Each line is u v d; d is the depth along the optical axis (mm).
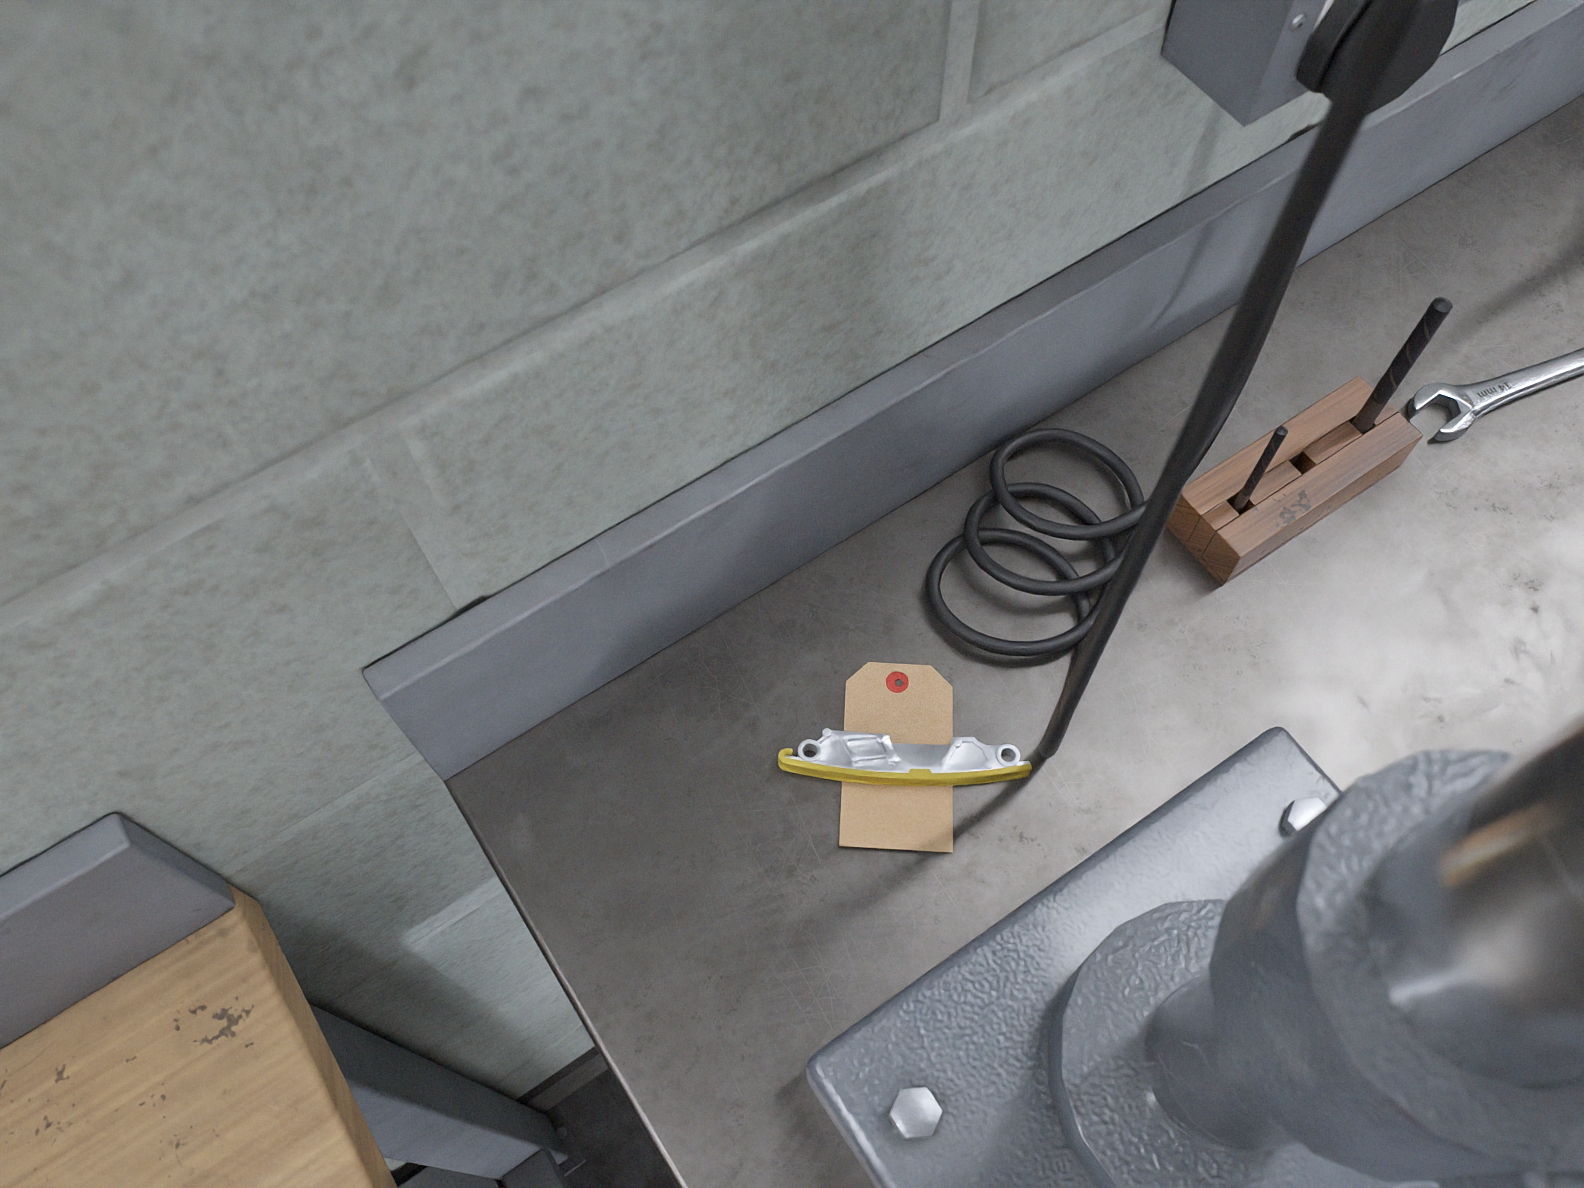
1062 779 586
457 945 823
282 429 381
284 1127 525
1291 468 622
